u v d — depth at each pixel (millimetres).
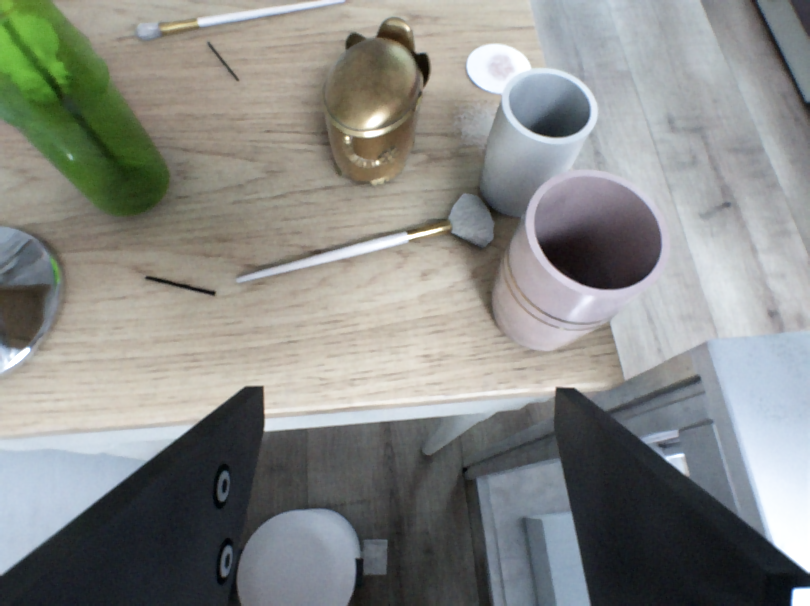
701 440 270
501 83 409
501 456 726
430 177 374
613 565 85
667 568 67
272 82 399
